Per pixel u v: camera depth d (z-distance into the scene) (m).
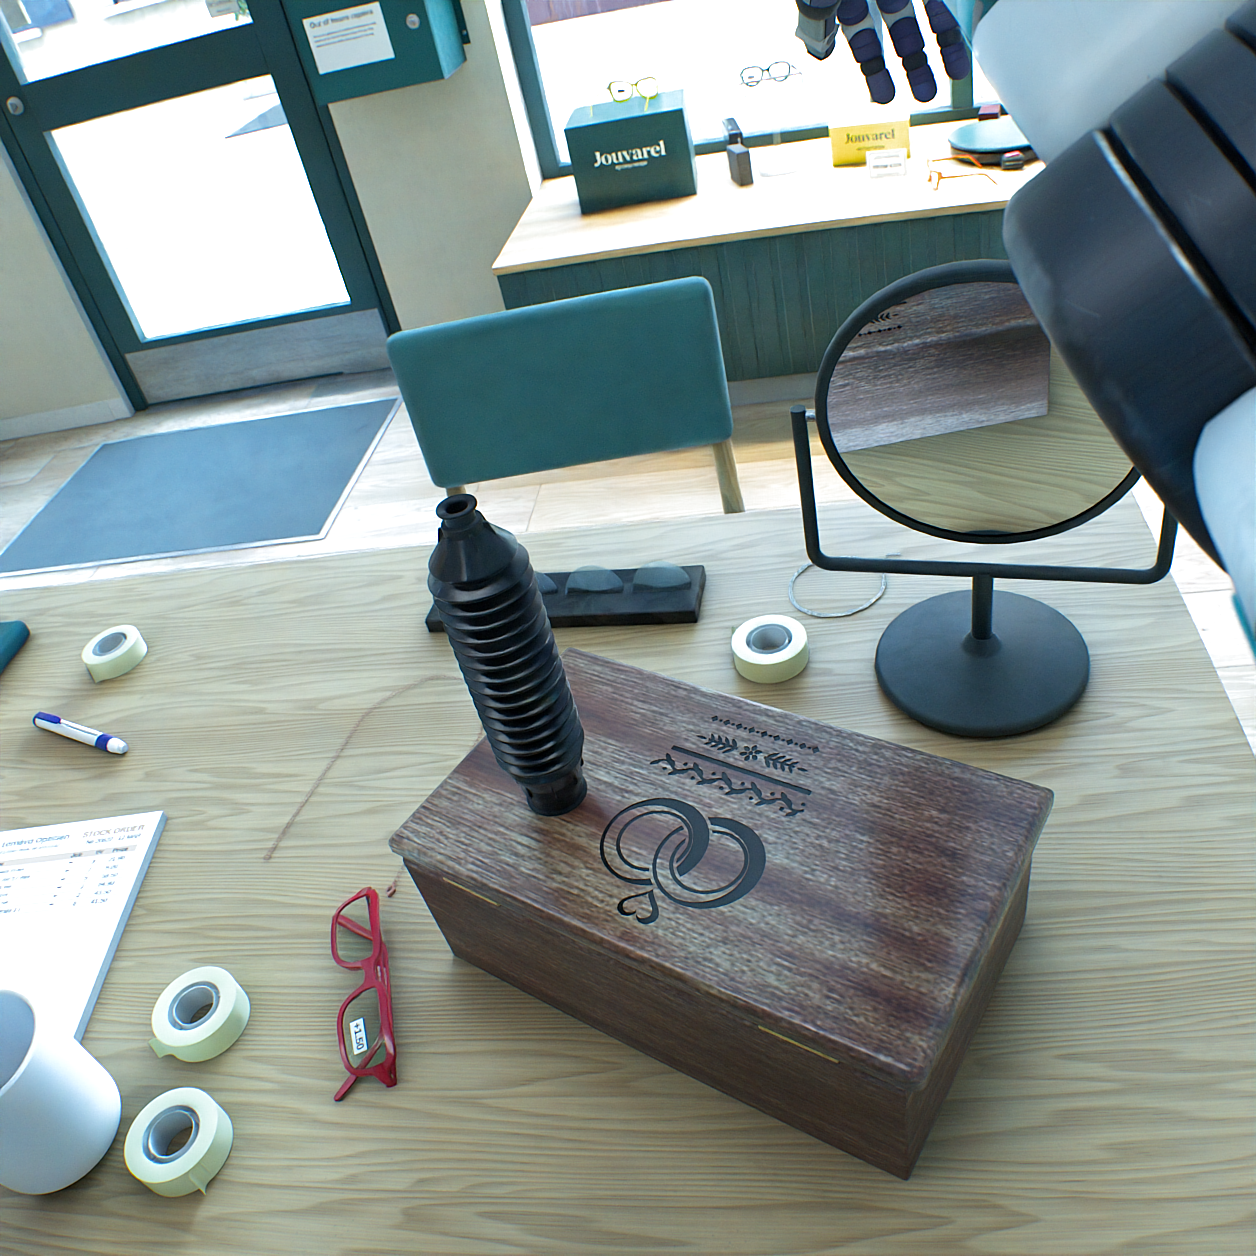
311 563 1.004
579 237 2.489
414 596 0.927
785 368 2.548
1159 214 0.159
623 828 0.536
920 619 0.761
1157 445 0.161
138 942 0.671
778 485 2.347
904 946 0.453
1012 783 0.511
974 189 2.295
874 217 2.273
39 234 3.023
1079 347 0.165
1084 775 0.641
